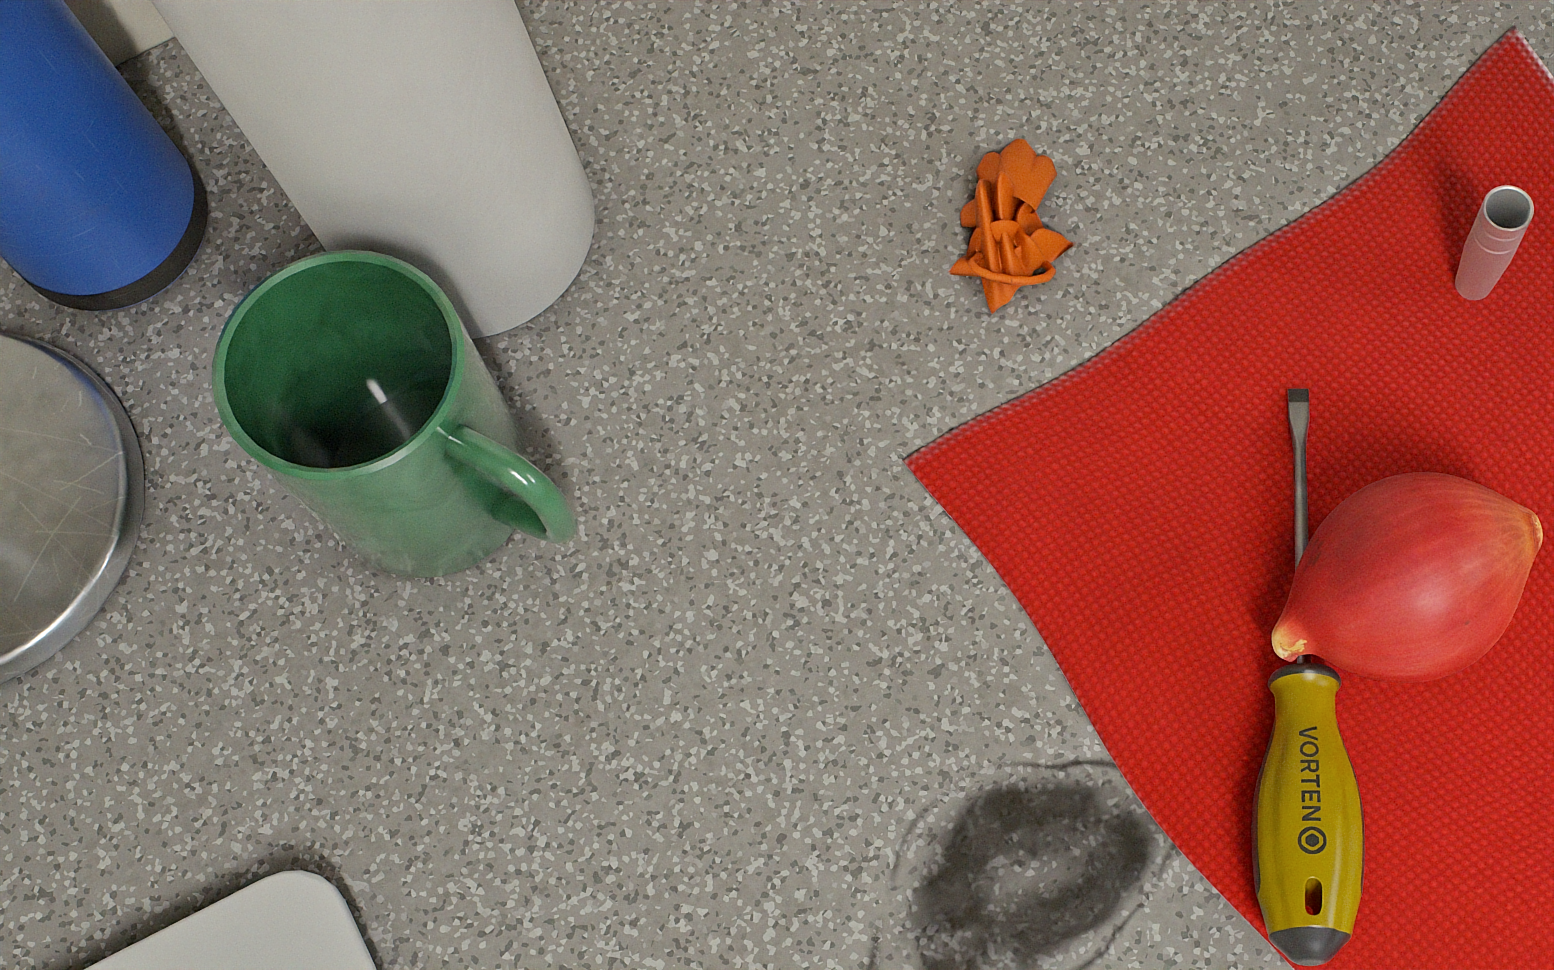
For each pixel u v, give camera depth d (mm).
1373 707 665
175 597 682
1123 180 722
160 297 714
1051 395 697
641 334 707
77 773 665
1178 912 648
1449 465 689
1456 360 700
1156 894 650
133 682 674
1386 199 717
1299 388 694
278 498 692
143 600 682
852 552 684
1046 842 654
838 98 733
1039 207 719
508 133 621
